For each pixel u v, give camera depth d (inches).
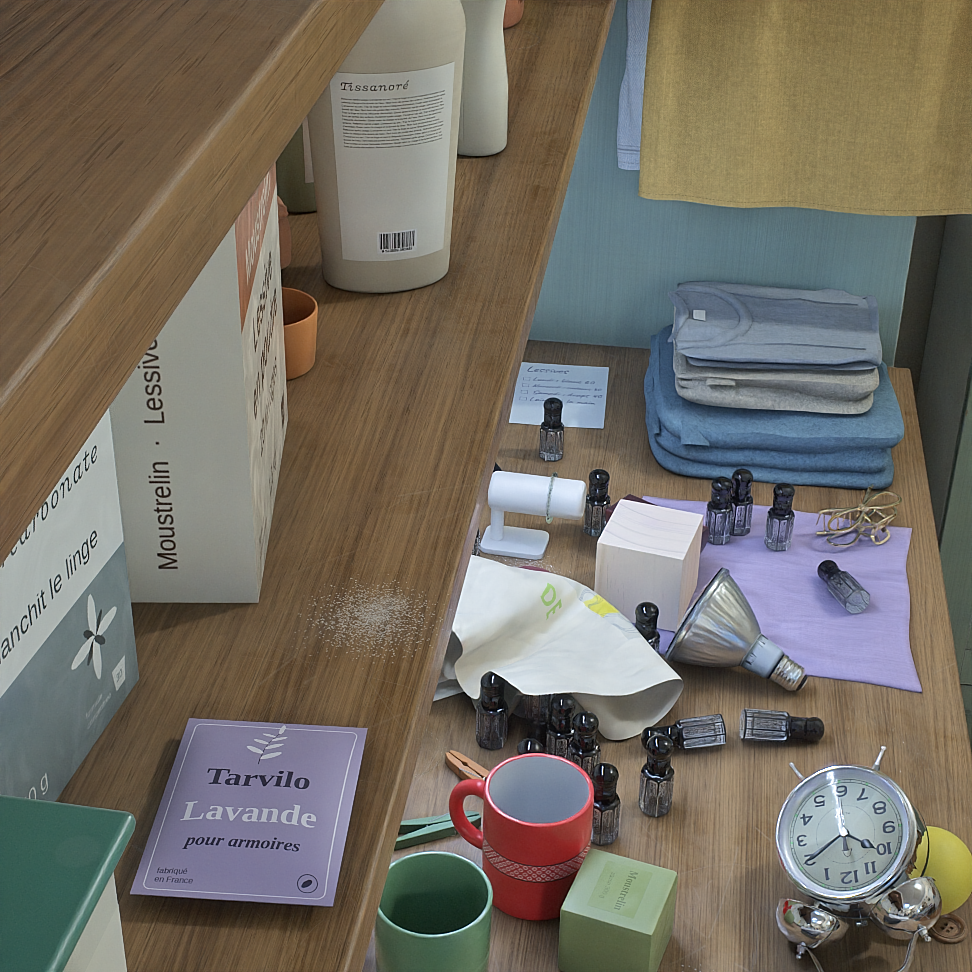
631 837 53.09
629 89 71.66
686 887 51.29
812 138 68.59
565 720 54.60
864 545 67.31
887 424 70.85
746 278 79.30
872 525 68.08
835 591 63.49
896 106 67.22
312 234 43.14
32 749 24.15
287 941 22.87
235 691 27.41
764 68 67.15
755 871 51.91
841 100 67.48
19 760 23.79
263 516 30.28
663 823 53.65
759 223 77.84
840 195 69.57
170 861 23.63
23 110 13.35
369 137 37.98
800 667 58.83
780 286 79.27
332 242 39.67
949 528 94.97
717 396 70.87
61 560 24.22
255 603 29.48
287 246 40.31
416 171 38.72
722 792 54.93
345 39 17.38
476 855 52.31
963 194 69.32
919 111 67.24
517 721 57.81
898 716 58.35
